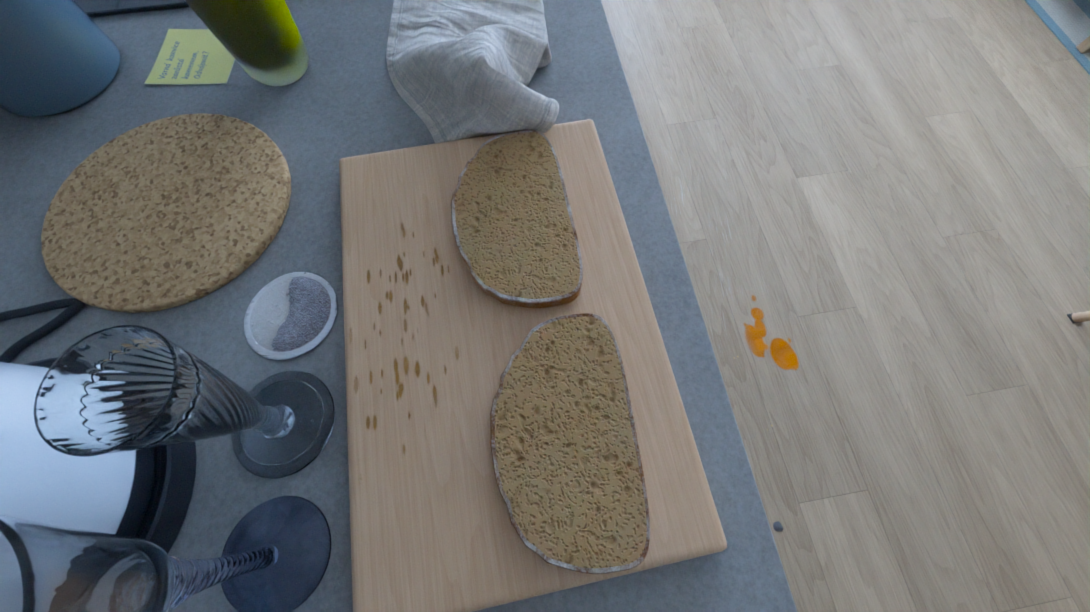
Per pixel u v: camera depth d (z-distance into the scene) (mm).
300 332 312
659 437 276
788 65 1685
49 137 386
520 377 278
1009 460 1146
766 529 270
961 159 1516
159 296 319
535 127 352
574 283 303
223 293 330
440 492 263
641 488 253
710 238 1396
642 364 293
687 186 1472
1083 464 1142
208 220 343
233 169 362
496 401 272
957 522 1091
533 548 242
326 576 261
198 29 437
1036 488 1120
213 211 346
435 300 310
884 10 1805
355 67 418
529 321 305
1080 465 1141
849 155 1522
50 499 211
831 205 1444
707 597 257
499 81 326
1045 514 1098
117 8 441
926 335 1275
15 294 329
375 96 405
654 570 262
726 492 278
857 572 1050
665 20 1780
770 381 1223
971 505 1105
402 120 394
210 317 322
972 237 1399
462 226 320
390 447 273
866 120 1582
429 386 287
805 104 1610
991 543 1073
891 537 1078
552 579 246
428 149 361
